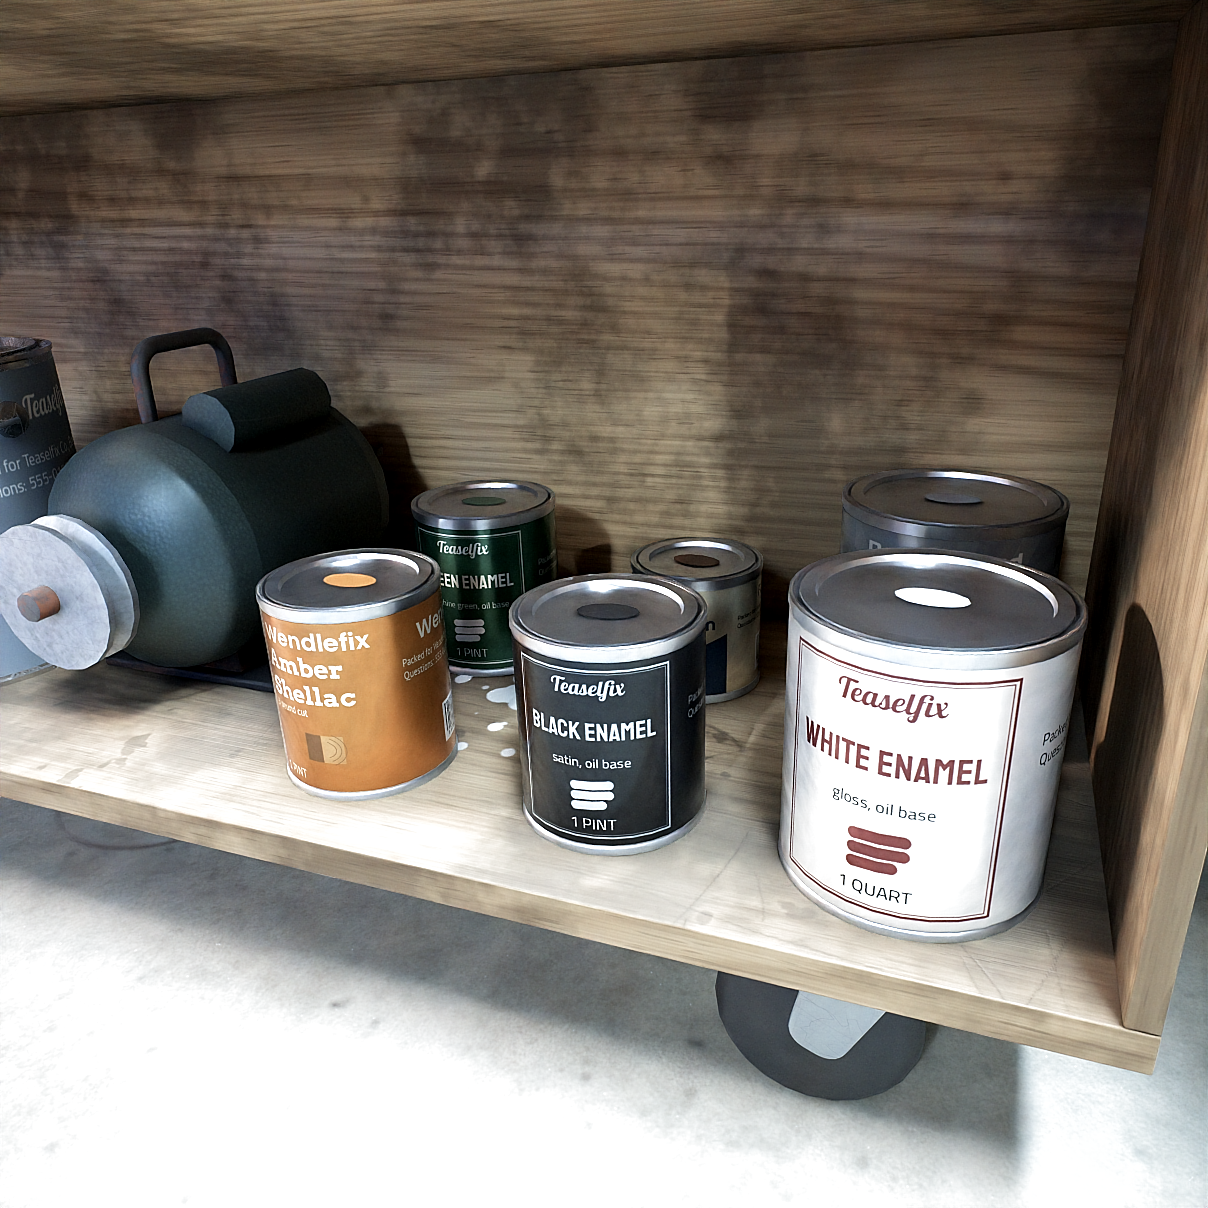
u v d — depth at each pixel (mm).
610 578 465
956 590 386
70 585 496
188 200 707
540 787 434
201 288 730
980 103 514
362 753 467
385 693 460
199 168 694
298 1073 505
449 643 595
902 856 364
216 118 675
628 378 638
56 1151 467
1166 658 333
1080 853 422
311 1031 530
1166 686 327
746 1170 447
